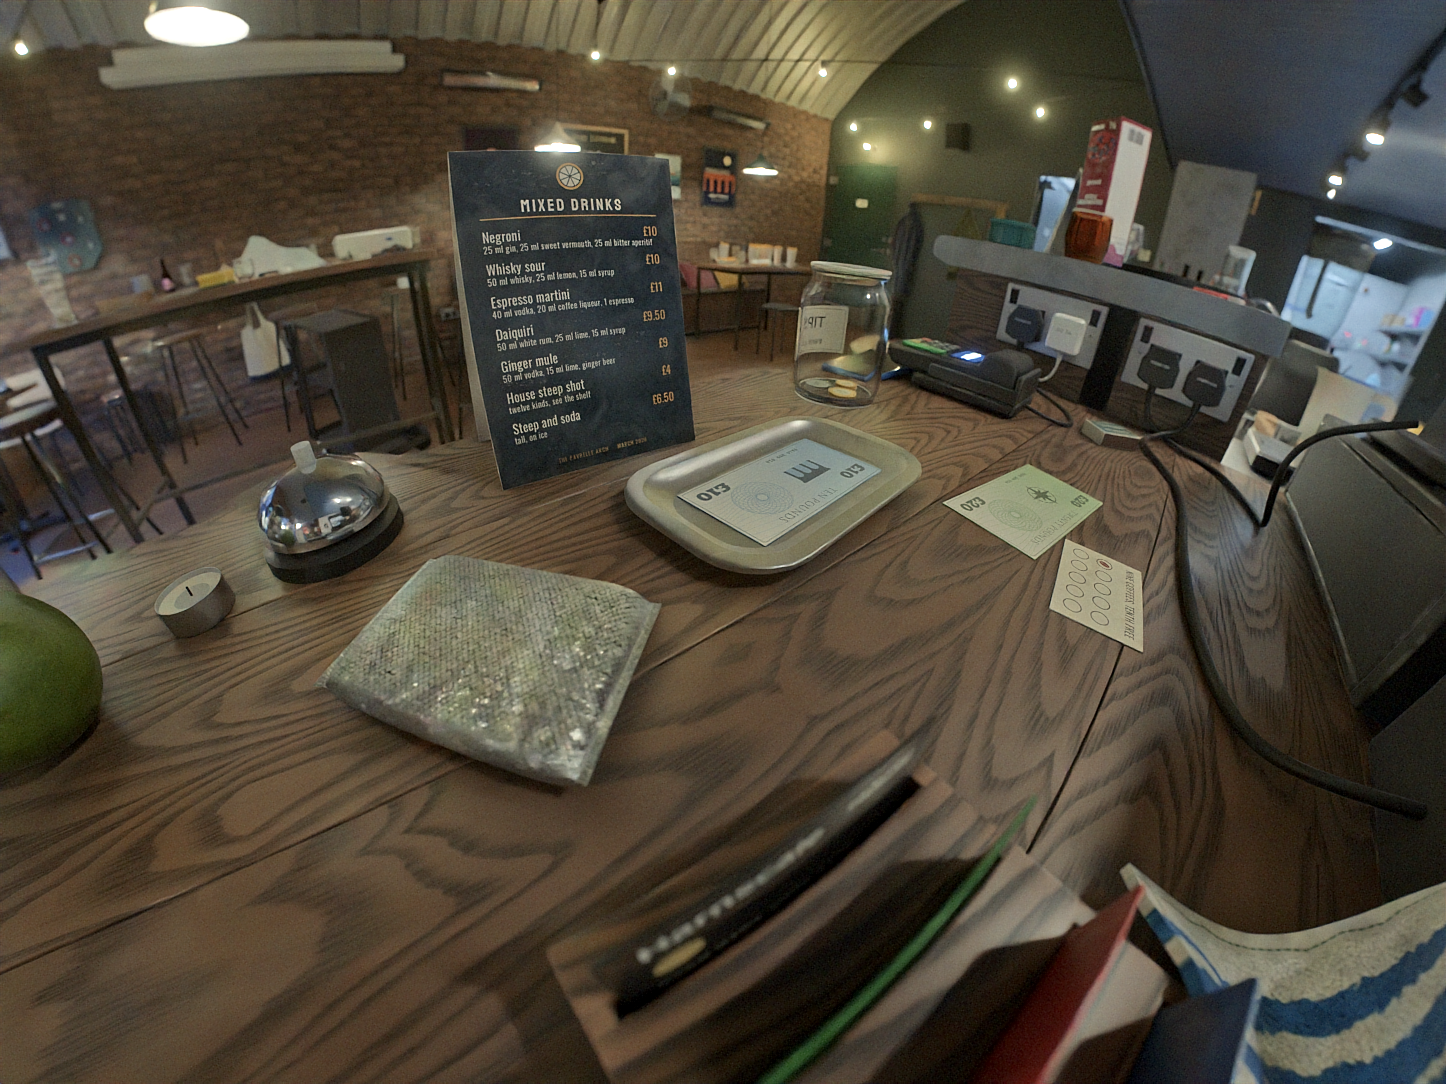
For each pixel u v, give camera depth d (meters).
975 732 0.159
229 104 1.709
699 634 0.199
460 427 2.116
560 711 0.138
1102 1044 0.055
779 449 0.347
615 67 3.179
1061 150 3.225
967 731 0.160
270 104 1.869
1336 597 0.195
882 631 0.204
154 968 0.060
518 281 0.256
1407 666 0.117
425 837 0.114
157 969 0.060
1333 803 0.109
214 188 1.888
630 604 0.184
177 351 2.135
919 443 0.389
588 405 0.307
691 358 3.853
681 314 0.327
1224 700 0.155
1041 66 2.991
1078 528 0.288
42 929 0.053
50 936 0.053
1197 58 1.187
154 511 1.590
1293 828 0.106
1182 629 0.203
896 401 0.482
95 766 0.096
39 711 0.079
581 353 0.294
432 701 0.134
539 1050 0.074
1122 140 0.476
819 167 5.078
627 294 0.300
